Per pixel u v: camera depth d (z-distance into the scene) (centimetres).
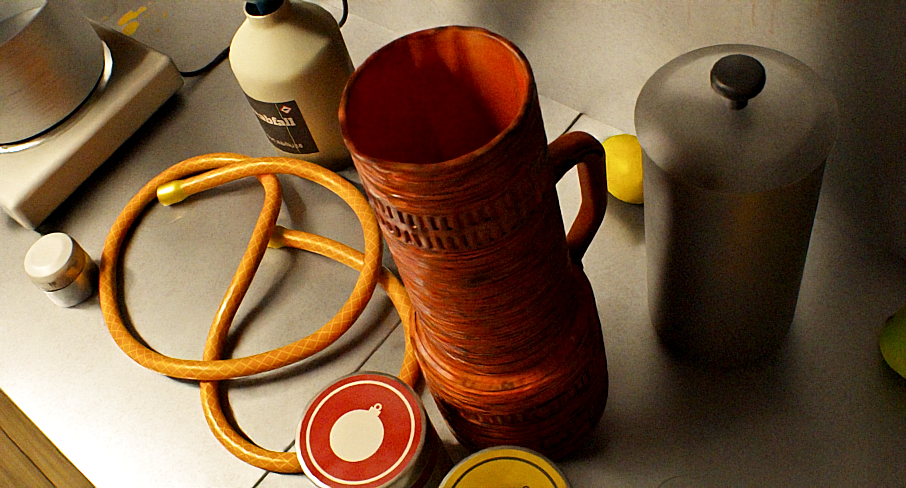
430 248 53.6
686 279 69.0
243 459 80.3
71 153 101.1
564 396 68.6
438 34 53.8
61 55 98.2
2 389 91.4
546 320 62.5
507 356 63.7
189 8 122.3
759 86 57.5
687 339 76.3
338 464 66.1
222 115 108.5
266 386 85.8
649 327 81.8
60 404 89.0
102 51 106.3
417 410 67.4
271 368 84.0
